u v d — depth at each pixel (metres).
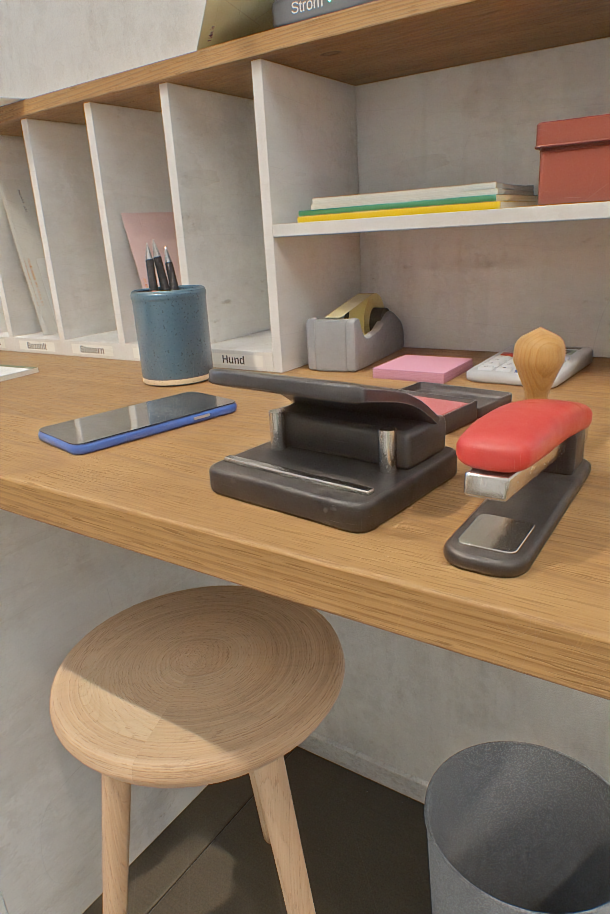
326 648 0.710
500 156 0.678
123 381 0.709
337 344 0.676
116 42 0.941
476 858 0.834
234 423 0.522
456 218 0.547
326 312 0.757
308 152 0.684
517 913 0.595
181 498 0.377
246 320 0.830
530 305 0.708
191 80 0.669
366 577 0.283
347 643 1.055
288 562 0.307
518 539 0.284
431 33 0.555
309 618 0.768
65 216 0.869
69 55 0.999
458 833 0.807
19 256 0.953
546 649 0.244
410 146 0.727
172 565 0.966
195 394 0.589
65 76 1.017
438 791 0.755
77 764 0.865
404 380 0.633
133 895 0.934
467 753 0.783
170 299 0.636
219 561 0.335
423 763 1.043
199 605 0.809
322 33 0.552
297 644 0.720
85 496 0.389
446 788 0.771
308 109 0.673
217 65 0.619
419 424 0.358
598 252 0.655
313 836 1.010
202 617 0.783
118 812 0.725
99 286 0.930
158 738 0.595
